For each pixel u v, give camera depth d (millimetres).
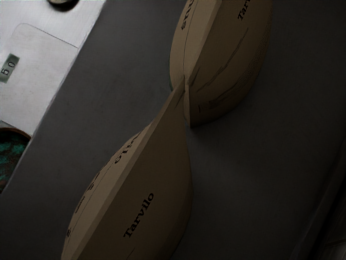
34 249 698
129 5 741
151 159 505
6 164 1546
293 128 718
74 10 1613
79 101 724
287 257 696
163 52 732
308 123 719
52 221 703
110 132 718
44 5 1615
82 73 729
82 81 727
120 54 732
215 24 527
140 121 720
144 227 533
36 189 708
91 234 462
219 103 638
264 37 633
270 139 716
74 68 730
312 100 723
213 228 701
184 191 585
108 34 736
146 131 519
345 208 616
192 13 582
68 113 722
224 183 709
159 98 724
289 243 698
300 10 740
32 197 707
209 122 712
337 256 551
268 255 696
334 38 734
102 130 718
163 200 543
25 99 1555
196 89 558
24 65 1568
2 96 1556
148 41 734
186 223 644
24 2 1617
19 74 1565
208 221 702
